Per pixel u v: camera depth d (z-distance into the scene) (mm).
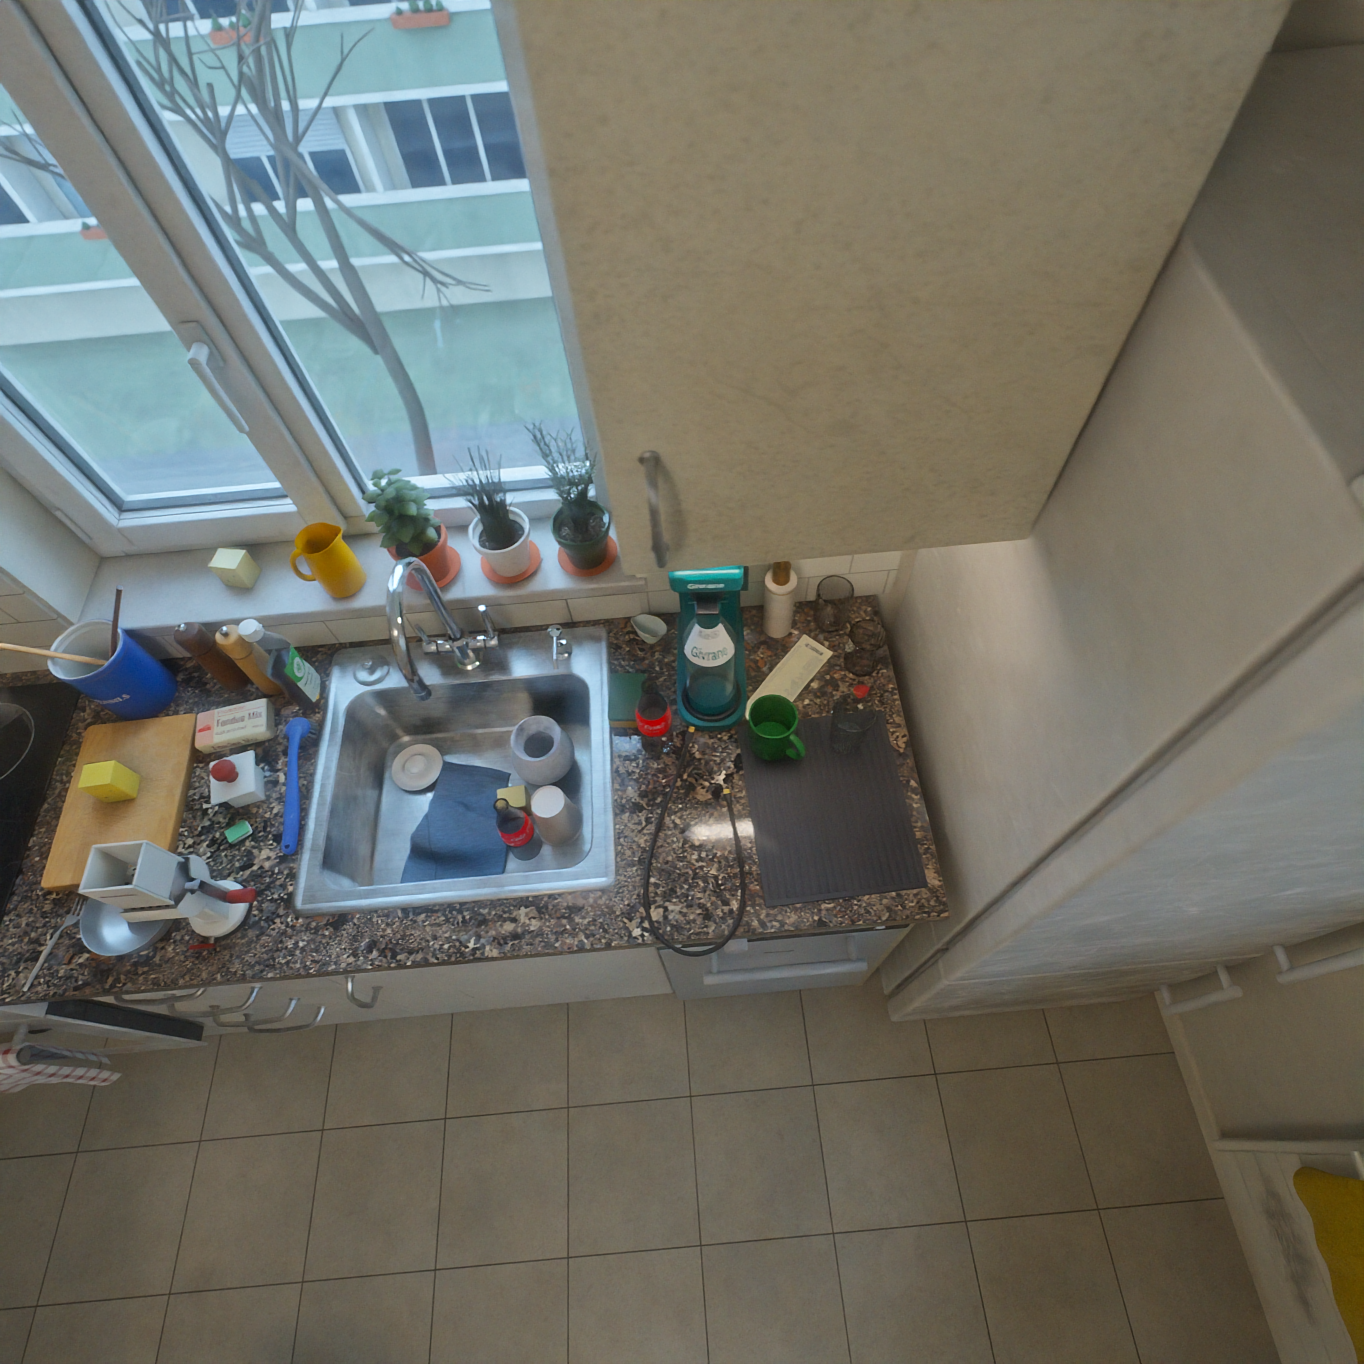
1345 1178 1271
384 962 1225
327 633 1492
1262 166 660
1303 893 1002
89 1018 1454
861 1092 1915
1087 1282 1717
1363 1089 1380
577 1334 1713
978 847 1203
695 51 466
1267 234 615
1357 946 1365
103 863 1090
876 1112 1893
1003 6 458
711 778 1351
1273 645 564
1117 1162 1822
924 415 722
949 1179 1820
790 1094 1920
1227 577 600
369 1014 1826
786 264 585
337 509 1419
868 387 689
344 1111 1945
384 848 1494
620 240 560
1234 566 591
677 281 590
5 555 1286
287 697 1468
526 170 989
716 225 556
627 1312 1728
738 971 1401
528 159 952
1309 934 1285
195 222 990
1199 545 629
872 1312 1708
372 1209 1842
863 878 1253
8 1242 1843
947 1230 1773
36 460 1257
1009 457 777
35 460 1257
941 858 1397
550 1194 1841
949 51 476
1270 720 569
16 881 1316
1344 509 489
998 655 1058
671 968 1564
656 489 731
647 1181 1845
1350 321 562
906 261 590
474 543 1347
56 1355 1736
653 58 467
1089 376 697
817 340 644
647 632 1492
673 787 1338
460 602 1421
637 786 1350
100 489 1366
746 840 1295
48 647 1462
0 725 1459
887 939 1483
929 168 534
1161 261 607
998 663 1060
